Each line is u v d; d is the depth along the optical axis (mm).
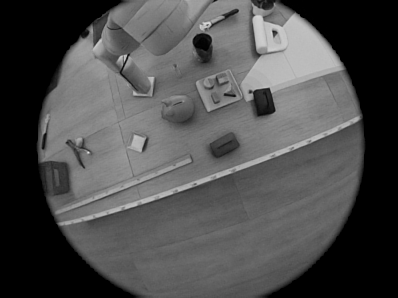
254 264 1177
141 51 785
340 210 1138
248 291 1149
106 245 1323
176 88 740
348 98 646
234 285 1171
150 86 733
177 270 1236
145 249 1283
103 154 746
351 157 1173
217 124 702
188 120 718
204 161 691
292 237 1168
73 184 751
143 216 1315
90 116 778
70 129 786
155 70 762
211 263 1215
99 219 1355
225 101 694
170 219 1289
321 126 651
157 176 706
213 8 771
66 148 777
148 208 1317
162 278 1240
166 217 1294
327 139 1217
